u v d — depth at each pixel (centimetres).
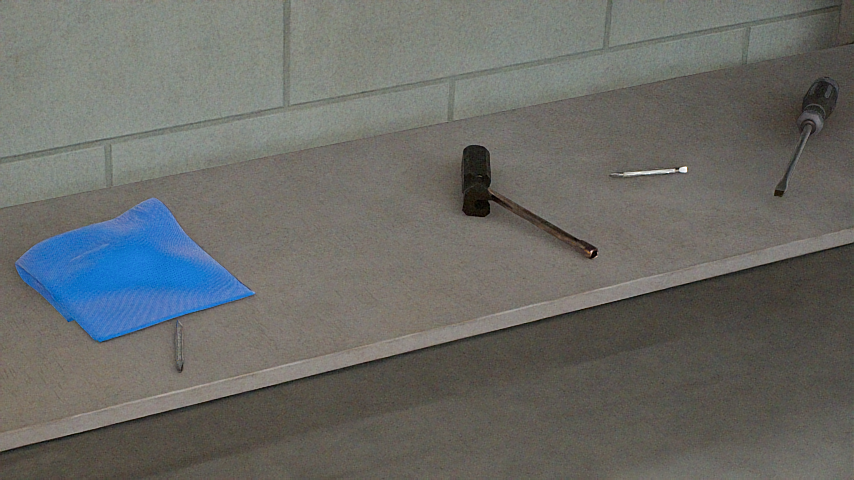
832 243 202.2
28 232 195.5
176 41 209.4
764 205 206.2
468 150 208.3
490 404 206.9
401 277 190.5
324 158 211.9
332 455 197.9
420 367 212.6
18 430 166.2
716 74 234.8
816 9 249.4
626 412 206.5
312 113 221.1
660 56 240.9
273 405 205.2
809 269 234.2
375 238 197.0
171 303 184.2
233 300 185.3
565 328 220.6
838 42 248.5
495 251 195.6
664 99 228.2
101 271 185.8
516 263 193.7
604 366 214.1
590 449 200.4
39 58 203.0
